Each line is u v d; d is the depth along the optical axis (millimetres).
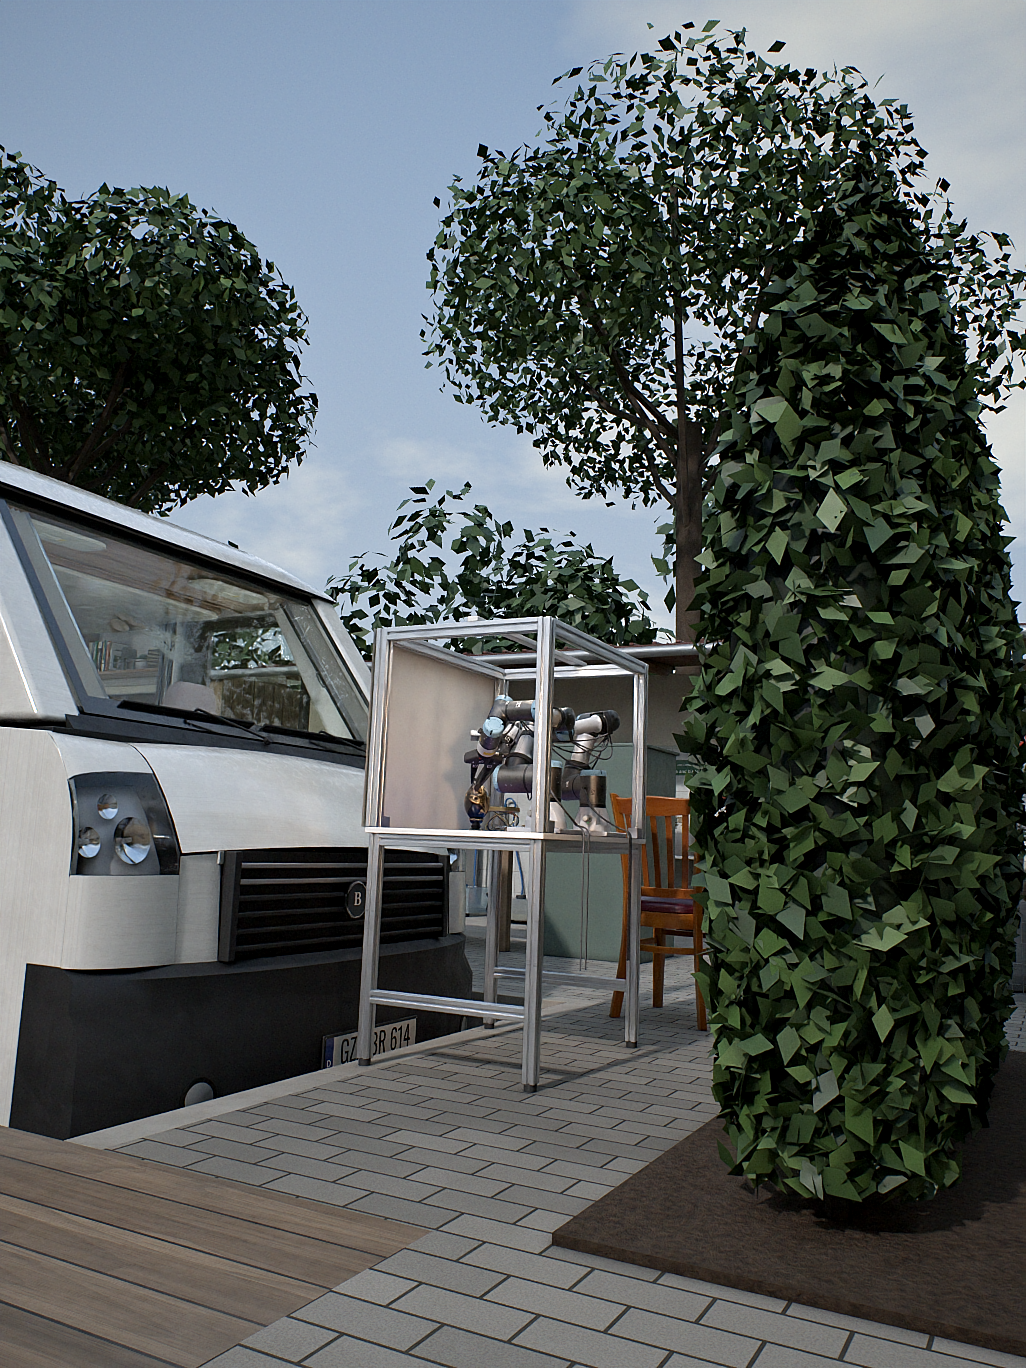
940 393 2329
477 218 11111
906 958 1797
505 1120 2555
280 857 3284
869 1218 1903
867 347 2032
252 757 3530
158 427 12705
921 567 1856
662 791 6589
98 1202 1888
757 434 2079
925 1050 1761
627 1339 1441
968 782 1823
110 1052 2711
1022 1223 1908
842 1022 1776
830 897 1760
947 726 1801
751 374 2149
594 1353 1397
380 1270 1639
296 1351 1371
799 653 1847
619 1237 1762
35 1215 1813
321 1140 2326
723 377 15321
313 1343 1395
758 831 1877
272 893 3244
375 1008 3149
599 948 6242
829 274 2092
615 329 11354
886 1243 1783
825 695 1833
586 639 3290
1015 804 2649
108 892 2794
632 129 10904
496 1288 1589
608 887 6276
